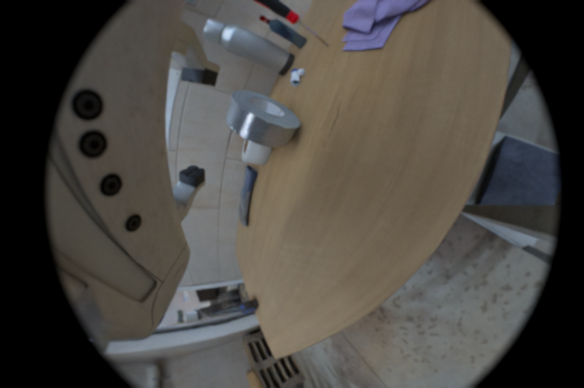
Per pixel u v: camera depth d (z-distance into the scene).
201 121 0.387
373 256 0.132
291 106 0.305
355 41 0.151
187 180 0.088
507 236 0.238
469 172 0.067
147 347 0.670
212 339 1.357
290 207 0.271
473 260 0.400
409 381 0.386
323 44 0.222
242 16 0.252
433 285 0.548
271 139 0.216
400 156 0.118
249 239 0.484
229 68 0.343
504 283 0.235
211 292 4.687
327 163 0.201
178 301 4.269
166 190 0.051
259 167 0.438
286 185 0.289
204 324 1.457
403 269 0.104
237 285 4.800
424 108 0.094
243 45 0.245
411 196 0.108
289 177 0.282
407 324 0.591
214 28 0.185
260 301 0.393
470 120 0.062
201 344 1.290
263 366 1.290
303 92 0.269
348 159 0.171
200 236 0.586
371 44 0.130
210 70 0.054
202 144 0.427
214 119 0.410
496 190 0.263
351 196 0.164
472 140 0.063
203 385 0.909
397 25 0.095
